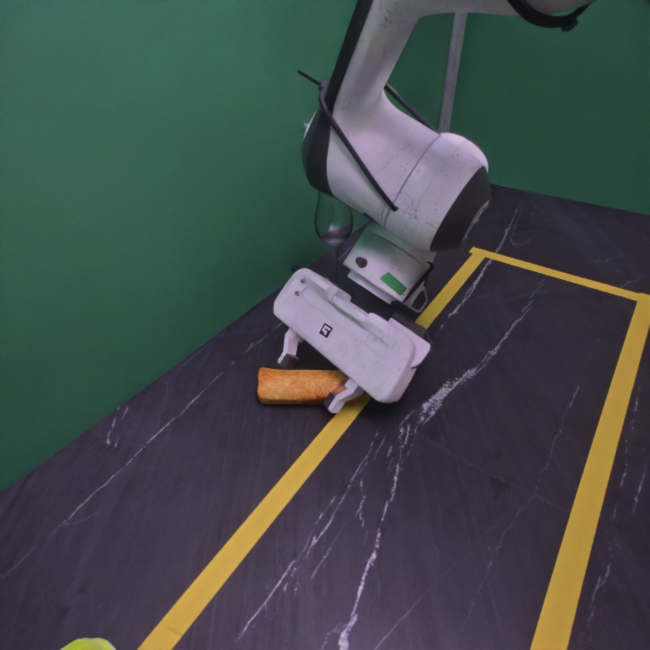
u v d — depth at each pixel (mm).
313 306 540
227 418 539
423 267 490
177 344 601
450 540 423
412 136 385
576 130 926
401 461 489
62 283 442
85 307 471
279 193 665
